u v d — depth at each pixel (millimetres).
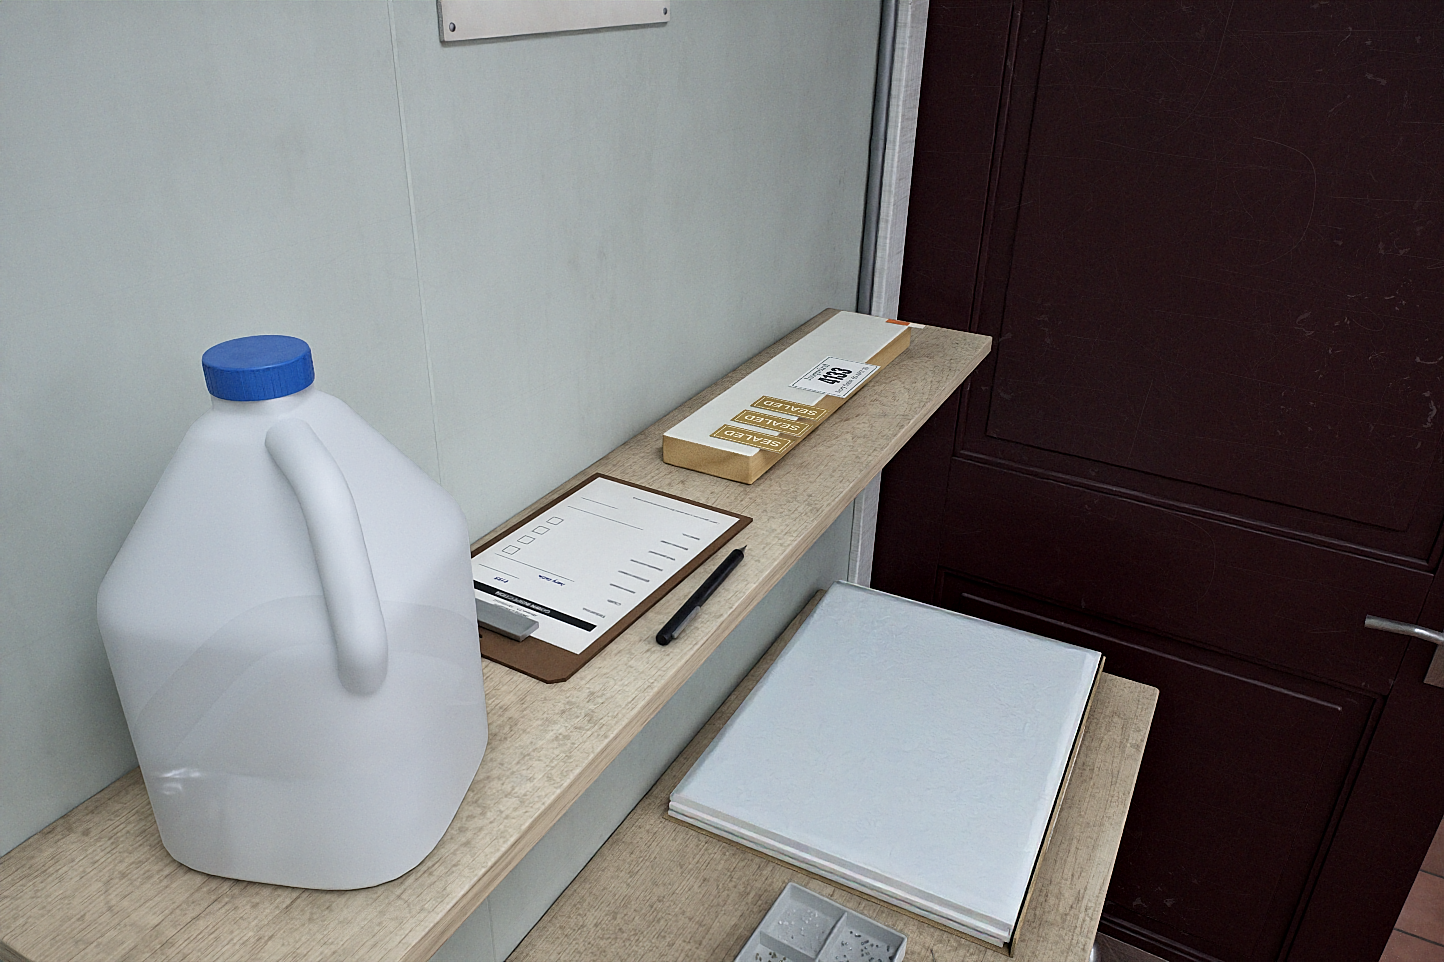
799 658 1407
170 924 502
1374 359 1342
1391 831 1561
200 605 455
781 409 996
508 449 840
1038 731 1287
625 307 946
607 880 1115
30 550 515
